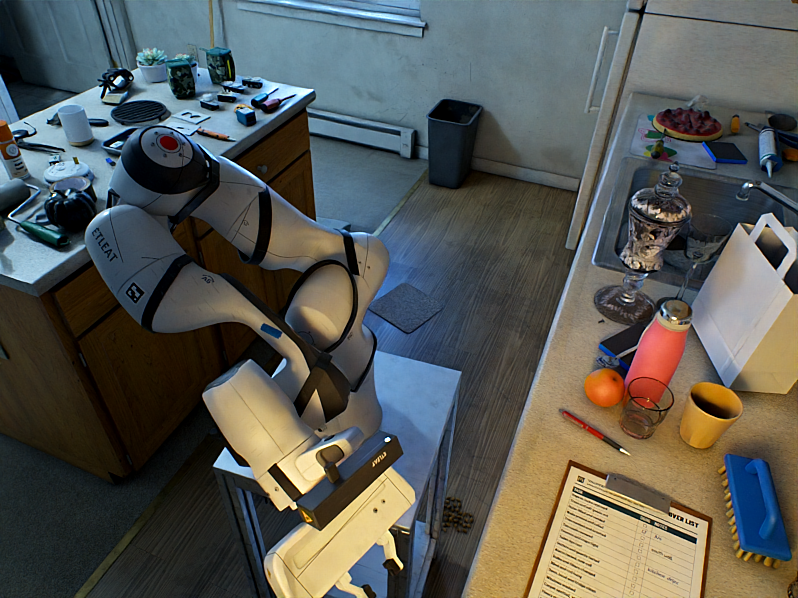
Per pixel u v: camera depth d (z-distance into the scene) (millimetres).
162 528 1868
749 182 1486
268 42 3765
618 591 845
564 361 1194
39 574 1753
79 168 1676
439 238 3128
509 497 957
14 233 1492
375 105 3729
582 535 908
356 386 1058
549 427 1068
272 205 922
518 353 2490
